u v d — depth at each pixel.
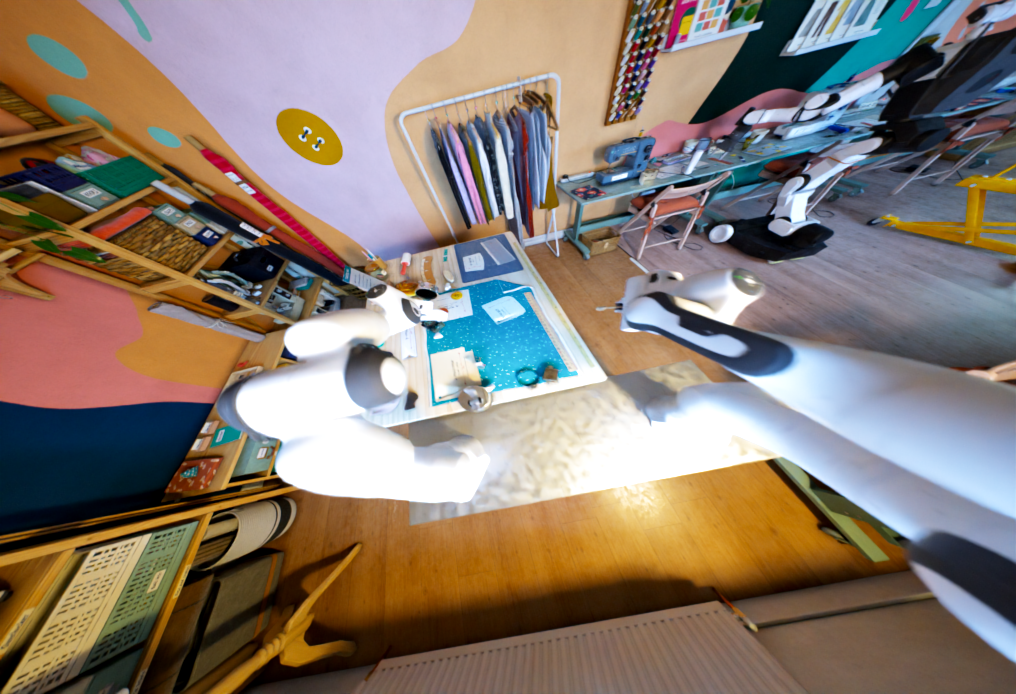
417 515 0.667
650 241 2.352
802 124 1.727
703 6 1.275
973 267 1.608
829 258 1.856
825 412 0.216
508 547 1.123
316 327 0.307
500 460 0.718
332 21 1.094
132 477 1.066
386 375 0.285
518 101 1.411
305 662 0.880
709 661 0.670
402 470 0.347
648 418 0.722
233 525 1.161
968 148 2.252
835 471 0.279
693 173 1.708
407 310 0.626
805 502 1.051
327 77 1.247
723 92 1.692
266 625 1.087
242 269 1.687
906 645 0.677
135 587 0.812
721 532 1.037
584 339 1.772
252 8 1.027
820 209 2.225
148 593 0.831
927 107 1.112
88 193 1.052
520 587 1.036
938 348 1.340
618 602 0.964
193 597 0.936
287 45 1.131
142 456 1.113
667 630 0.785
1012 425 0.144
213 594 1.078
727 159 1.753
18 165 1.090
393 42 1.183
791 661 0.696
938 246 1.757
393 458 0.327
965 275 1.582
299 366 0.282
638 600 0.958
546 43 1.285
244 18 1.045
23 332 0.952
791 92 1.777
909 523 0.226
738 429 0.383
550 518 1.163
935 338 1.375
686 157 1.844
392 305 0.617
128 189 1.185
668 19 1.317
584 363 0.755
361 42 1.165
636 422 0.720
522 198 1.897
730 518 1.059
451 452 0.458
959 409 0.160
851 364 0.208
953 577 0.154
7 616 0.633
